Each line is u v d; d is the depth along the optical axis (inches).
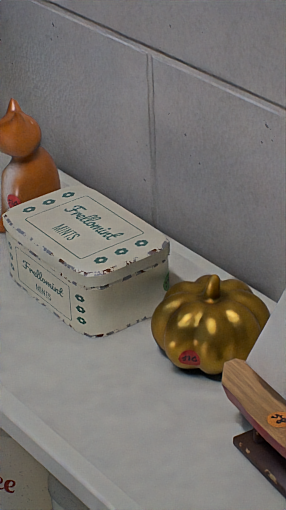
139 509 33.18
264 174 39.94
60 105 48.89
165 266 40.57
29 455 49.70
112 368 38.59
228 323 37.14
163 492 33.71
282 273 41.03
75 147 49.10
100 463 34.82
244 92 39.30
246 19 37.97
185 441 35.48
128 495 33.66
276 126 38.61
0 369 38.77
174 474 34.31
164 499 33.47
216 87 40.38
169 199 44.95
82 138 48.42
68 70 47.48
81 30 45.74
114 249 39.87
